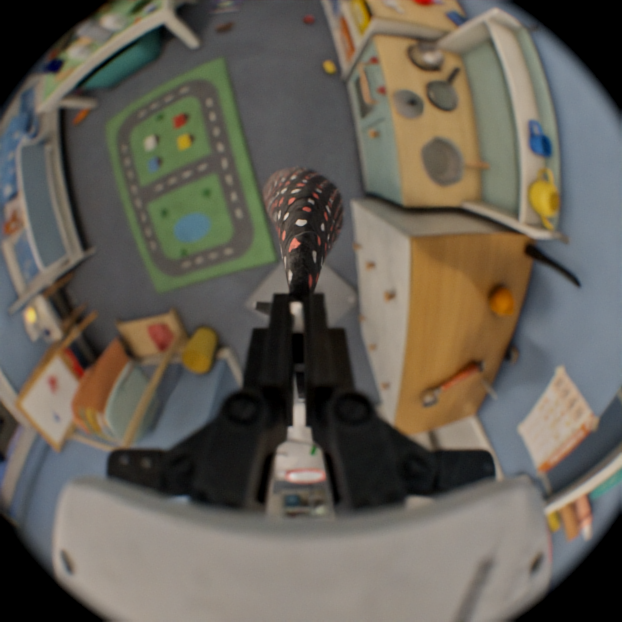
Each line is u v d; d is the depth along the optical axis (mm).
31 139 337
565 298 349
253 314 1435
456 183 583
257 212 1117
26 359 820
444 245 437
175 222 1108
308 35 593
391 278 655
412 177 587
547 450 359
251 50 633
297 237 116
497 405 676
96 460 808
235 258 1240
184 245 1181
